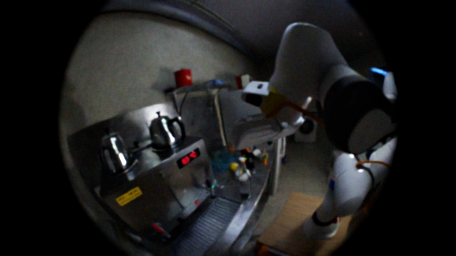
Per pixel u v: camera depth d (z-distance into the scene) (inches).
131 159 10.90
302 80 5.03
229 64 58.81
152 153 14.75
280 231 11.10
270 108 7.17
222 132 51.27
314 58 3.91
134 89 19.22
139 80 20.13
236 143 8.92
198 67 38.31
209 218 15.46
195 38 35.58
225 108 47.60
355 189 3.27
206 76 42.35
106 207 6.58
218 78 49.48
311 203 14.41
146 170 9.97
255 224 28.81
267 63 111.11
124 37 12.85
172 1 16.50
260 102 7.67
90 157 7.83
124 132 16.92
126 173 8.62
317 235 5.86
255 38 57.75
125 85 16.93
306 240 6.32
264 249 16.63
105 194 3.99
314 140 88.85
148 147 17.52
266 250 15.90
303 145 90.75
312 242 5.06
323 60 3.82
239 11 29.73
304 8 19.68
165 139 15.60
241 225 13.75
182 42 30.50
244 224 13.88
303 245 5.54
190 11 25.17
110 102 13.86
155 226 6.61
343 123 2.50
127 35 13.39
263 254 14.34
